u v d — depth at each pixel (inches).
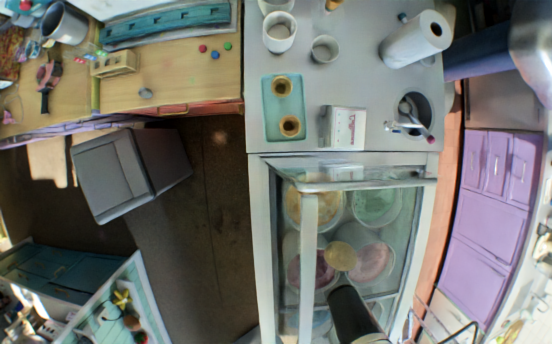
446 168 66.66
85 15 21.65
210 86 28.22
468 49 28.46
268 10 19.87
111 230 63.35
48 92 22.70
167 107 34.50
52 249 57.38
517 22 15.44
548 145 29.96
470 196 59.52
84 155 27.79
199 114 52.77
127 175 33.38
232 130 60.04
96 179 29.14
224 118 59.24
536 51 13.74
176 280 68.30
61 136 55.47
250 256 67.85
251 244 67.04
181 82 27.77
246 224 65.64
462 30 56.73
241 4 26.51
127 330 49.39
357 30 24.15
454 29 56.64
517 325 41.83
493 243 48.46
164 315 71.35
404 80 25.76
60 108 24.36
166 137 49.79
